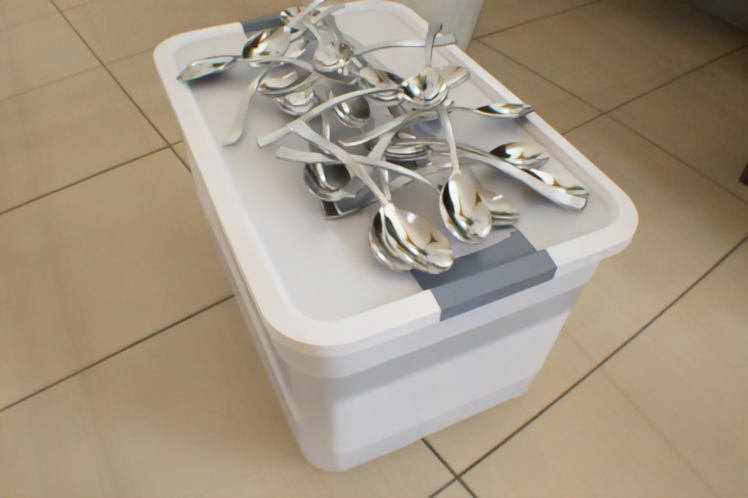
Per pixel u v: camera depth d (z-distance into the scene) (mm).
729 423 590
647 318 689
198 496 529
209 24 1186
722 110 1031
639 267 747
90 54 1097
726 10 1378
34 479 528
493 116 510
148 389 605
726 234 796
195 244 753
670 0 1390
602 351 655
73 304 678
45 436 560
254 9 1239
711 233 797
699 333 674
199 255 740
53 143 895
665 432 584
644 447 572
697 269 747
